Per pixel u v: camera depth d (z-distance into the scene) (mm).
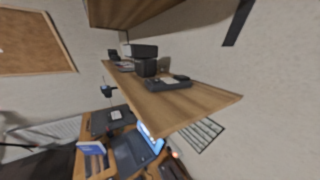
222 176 322
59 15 668
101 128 760
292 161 171
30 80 778
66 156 1119
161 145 512
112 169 516
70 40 763
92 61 913
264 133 192
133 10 320
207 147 341
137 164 532
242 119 219
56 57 767
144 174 500
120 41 895
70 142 1285
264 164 208
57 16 666
